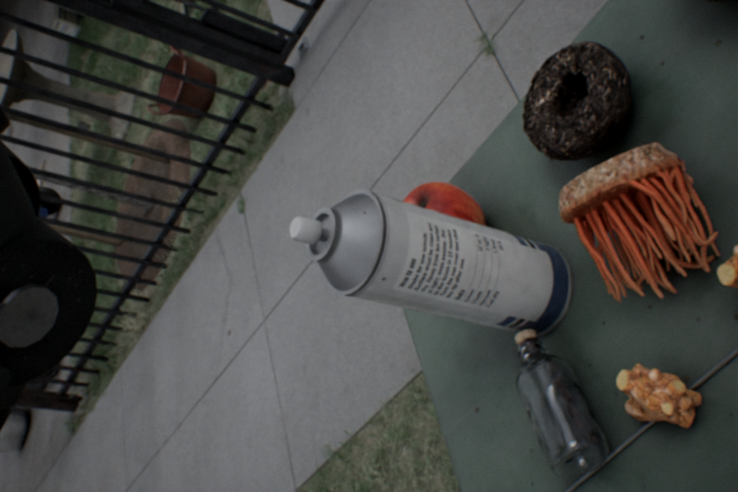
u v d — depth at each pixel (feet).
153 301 12.472
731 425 1.560
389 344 7.387
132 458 11.704
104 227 14.945
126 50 16.635
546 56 6.520
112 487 12.091
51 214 18.139
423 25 8.026
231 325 10.043
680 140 1.788
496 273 1.812
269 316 9.310
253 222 10.151
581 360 1.880
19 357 0.331
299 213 9.250
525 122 1.989
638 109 1.900
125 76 15.971
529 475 1.933
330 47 9.486
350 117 8.786
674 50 1.852
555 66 1.938
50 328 0.335
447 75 7.535
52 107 20.923
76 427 14.077
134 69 15.625
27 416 16.386
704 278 1.671
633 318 1.790
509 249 1.855
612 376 1.802
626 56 1.963
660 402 1.580
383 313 7.560
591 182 1.636
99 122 16.897
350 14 9.266
